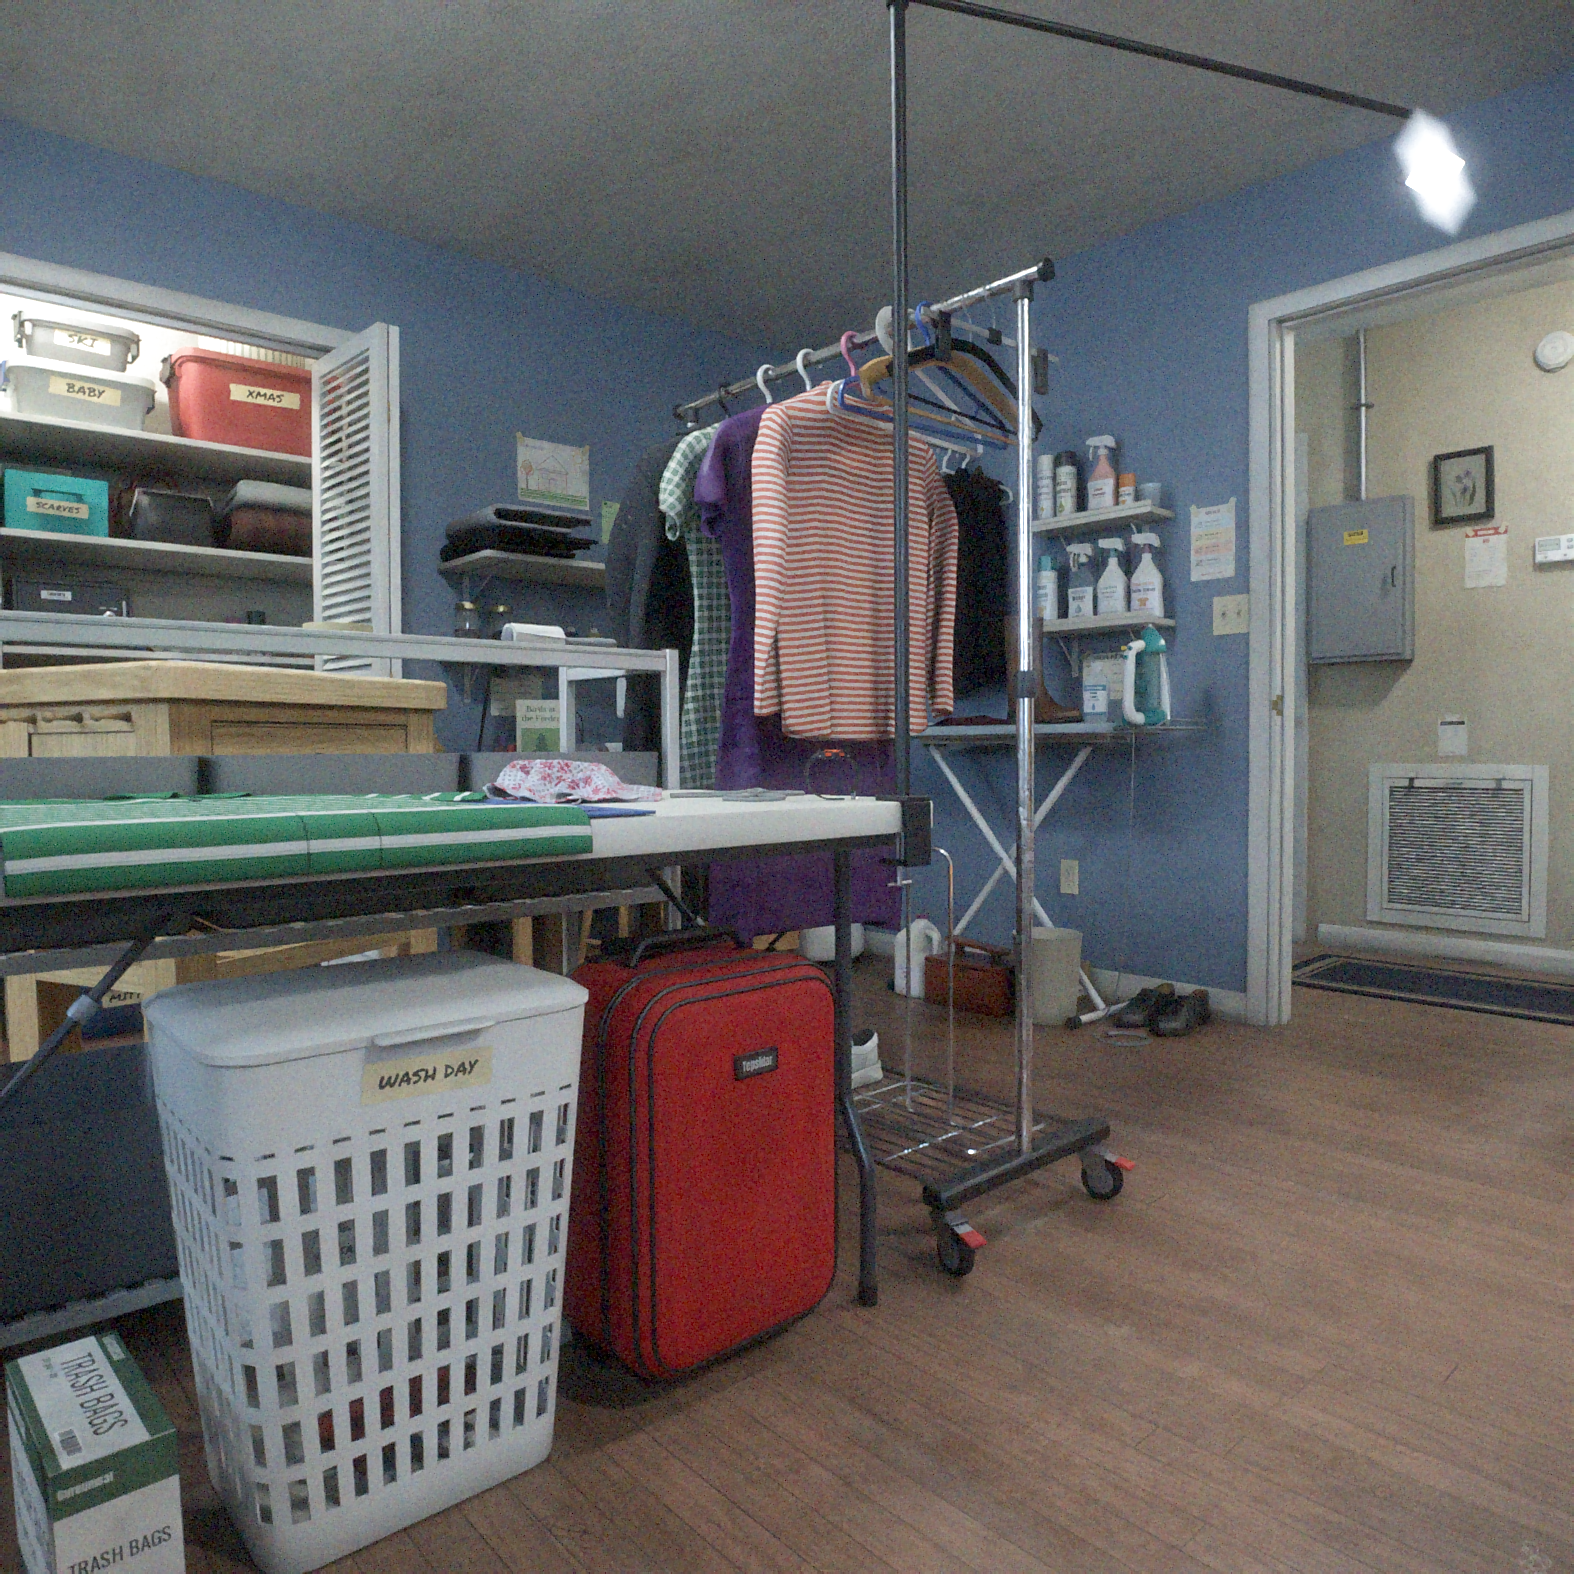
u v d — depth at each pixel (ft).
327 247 10.544
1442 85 8.450
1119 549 10.918
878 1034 10.101
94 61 8.017
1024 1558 3.490
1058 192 10.278
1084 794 11.701
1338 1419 4.191
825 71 8.384
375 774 5.470
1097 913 11.617
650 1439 4.138
